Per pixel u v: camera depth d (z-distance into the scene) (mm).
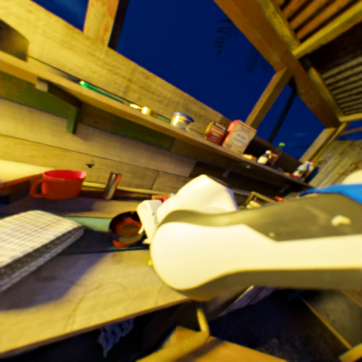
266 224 79
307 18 579
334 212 66
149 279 265
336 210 66
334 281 58
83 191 522
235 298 398
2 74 378
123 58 447
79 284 220
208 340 269
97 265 260
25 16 346
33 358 338
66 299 197
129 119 523
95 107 484
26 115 434
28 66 280
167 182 756
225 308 419
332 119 1041
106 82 462
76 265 248
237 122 615
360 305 711
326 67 761
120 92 488
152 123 441
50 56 392
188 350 224
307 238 66
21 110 425
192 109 606
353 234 59
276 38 610
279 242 71
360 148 975
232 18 548
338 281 57
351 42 620
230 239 85
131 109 380
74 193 451
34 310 176
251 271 73
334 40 629
